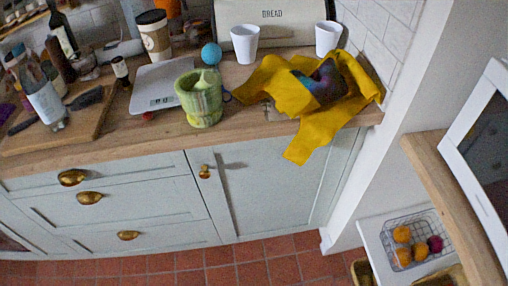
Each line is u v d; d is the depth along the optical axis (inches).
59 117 19.42
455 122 18.57
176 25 31.49
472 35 15.25
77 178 23.10
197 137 21.53
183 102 19.72
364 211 36.22
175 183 28.39
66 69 24.64
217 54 26.59
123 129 21.55
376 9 21.32
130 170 25.49
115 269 46.16
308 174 33.13
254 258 50.04
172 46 30.84
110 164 24.08
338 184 36.43
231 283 46.74
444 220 18.50
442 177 20.00
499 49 16.57
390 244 35.37
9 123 22.04
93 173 24.47
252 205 36.52
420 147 21.99
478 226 17.15
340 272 48.69
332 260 50.24
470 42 15.76
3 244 31.78
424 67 17.48
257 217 39.87
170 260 48.63
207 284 46.31
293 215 41.96
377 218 38.20
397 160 26.85
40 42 29.09
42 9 23.95
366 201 33.52
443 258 34.00
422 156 21.34
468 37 15.37
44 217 28.67
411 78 19.28
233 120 22.51
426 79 18.15
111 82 24.78
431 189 19.88
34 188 23.39
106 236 35.34
